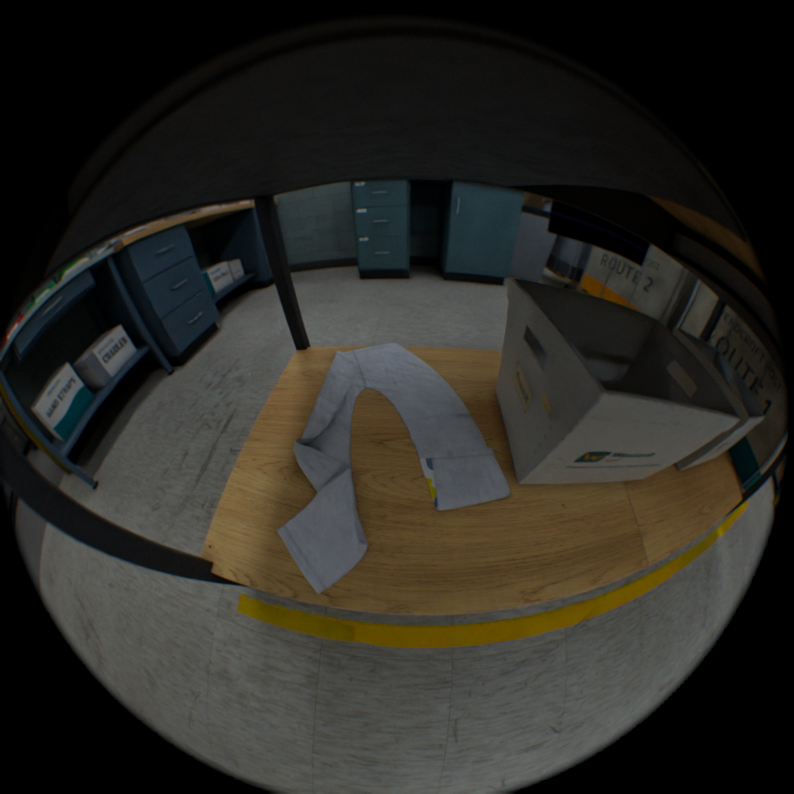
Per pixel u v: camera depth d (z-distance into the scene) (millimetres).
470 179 339
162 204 126
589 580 265
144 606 324
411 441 484
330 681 307
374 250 1656
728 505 220
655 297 782
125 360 820
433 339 1164
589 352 456
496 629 377
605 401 174
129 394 1001
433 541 348
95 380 649
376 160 214
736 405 163
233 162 110
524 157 132
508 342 452
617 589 366
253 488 412
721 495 255
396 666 338
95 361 612
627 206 277
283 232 1977
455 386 595
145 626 281
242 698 232
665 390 331
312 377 636
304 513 381
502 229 1415
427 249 2119
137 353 872
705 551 293
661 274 685
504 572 303
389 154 185
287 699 259
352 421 525
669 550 243
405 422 516
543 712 192
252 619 389
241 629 366
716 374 224
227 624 367
